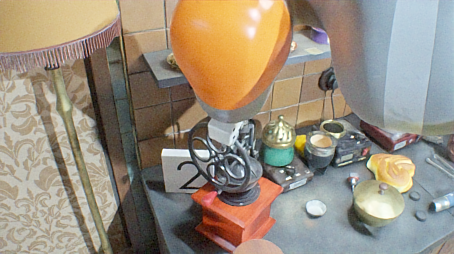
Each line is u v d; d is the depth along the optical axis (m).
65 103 0.668
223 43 0.329
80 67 0.808
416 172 1.051
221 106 0.436
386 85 0.278
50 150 0.886
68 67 0.795
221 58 0.340
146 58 0.810
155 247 1.262
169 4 0.797
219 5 0.324
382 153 1.121
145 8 0.779
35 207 0.954
